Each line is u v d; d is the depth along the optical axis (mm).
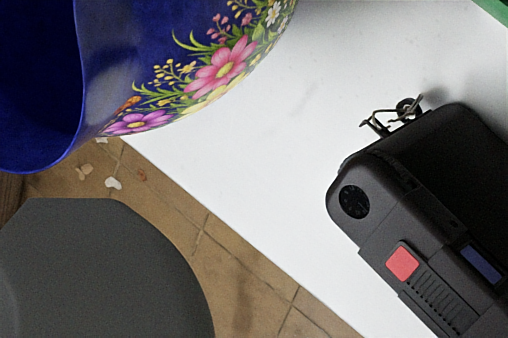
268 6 336
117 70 296
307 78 396
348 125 392
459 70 355
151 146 464
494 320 301
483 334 305
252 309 1760
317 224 419
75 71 385
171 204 1797
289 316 1710
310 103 399
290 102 405
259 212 437
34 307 103
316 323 1677
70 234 127
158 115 329
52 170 1973
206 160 446
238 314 1786
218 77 331
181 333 98
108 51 289
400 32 364
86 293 106
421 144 331
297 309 1693
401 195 312
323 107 396
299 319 1698
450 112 350
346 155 397
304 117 404
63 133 341
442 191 320
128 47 297
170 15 303
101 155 1869
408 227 312
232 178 440
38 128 345
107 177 1880
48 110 362
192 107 338
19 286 108
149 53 304
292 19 391
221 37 320
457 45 352
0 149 336
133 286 108
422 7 355
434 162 328
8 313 111
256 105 417
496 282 304
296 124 407
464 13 346
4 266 114
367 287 413
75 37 392
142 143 467
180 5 304
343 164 328
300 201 420
